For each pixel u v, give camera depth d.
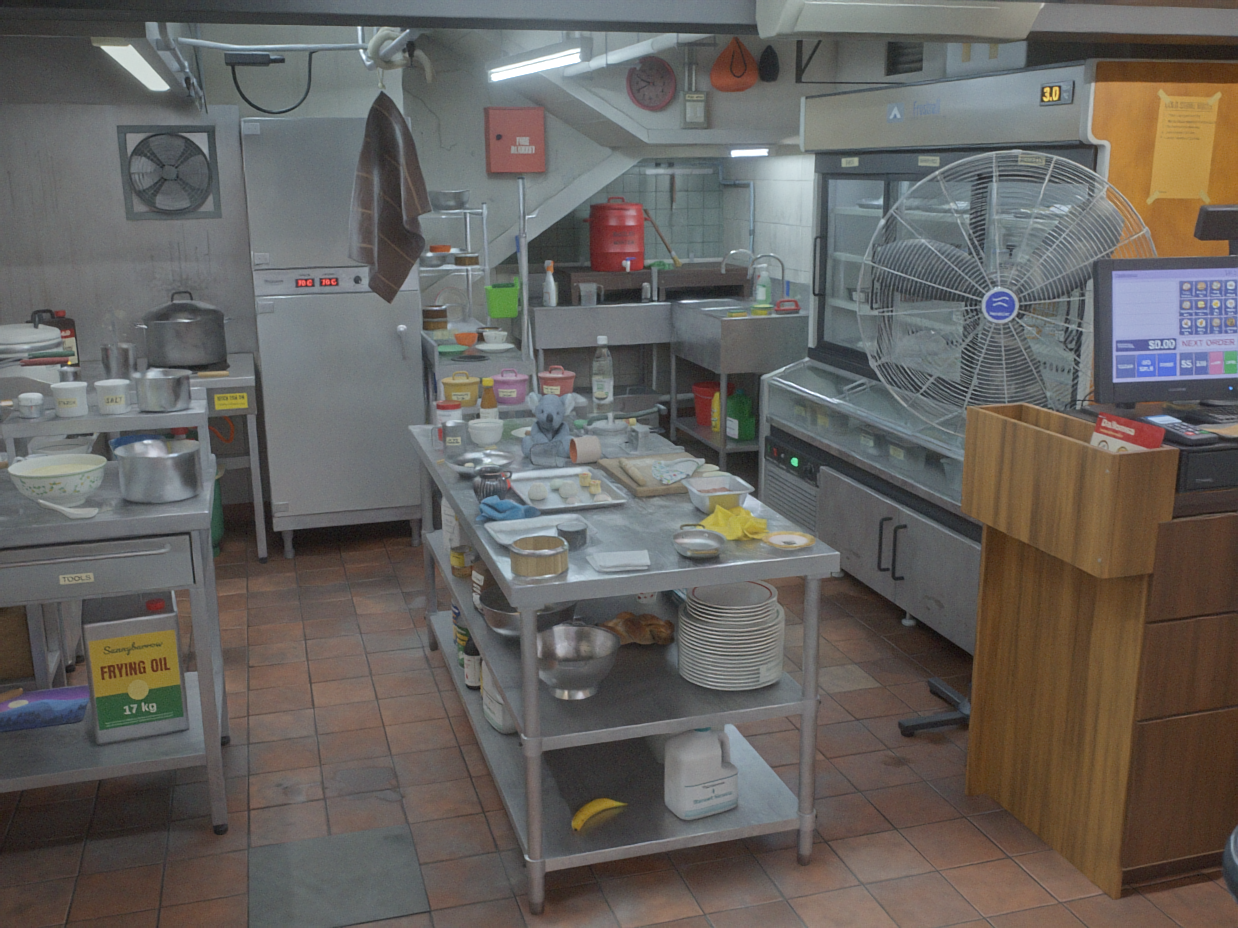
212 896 2.949
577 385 8.078
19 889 2.987
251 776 3.531
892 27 2.830
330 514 5.453
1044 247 3.279
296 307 5.184
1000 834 3.187
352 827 3.252
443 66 6.651
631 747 3.381
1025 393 3.368
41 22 2.689
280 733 3.799
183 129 5.556
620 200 7.869
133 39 2.783
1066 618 2.987
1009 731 3.263
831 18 2.769
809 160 6.794
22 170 5.426
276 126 4.994
